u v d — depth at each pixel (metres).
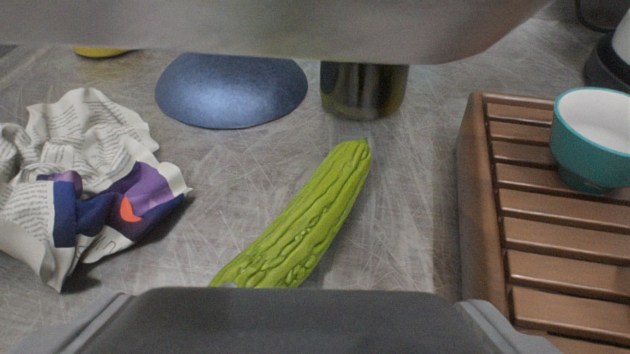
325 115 0.382
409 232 0.285
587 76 0.438
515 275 0.206
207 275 0.259
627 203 0.245
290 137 0.358
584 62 0.459
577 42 0.494
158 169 0.295
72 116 0.337
